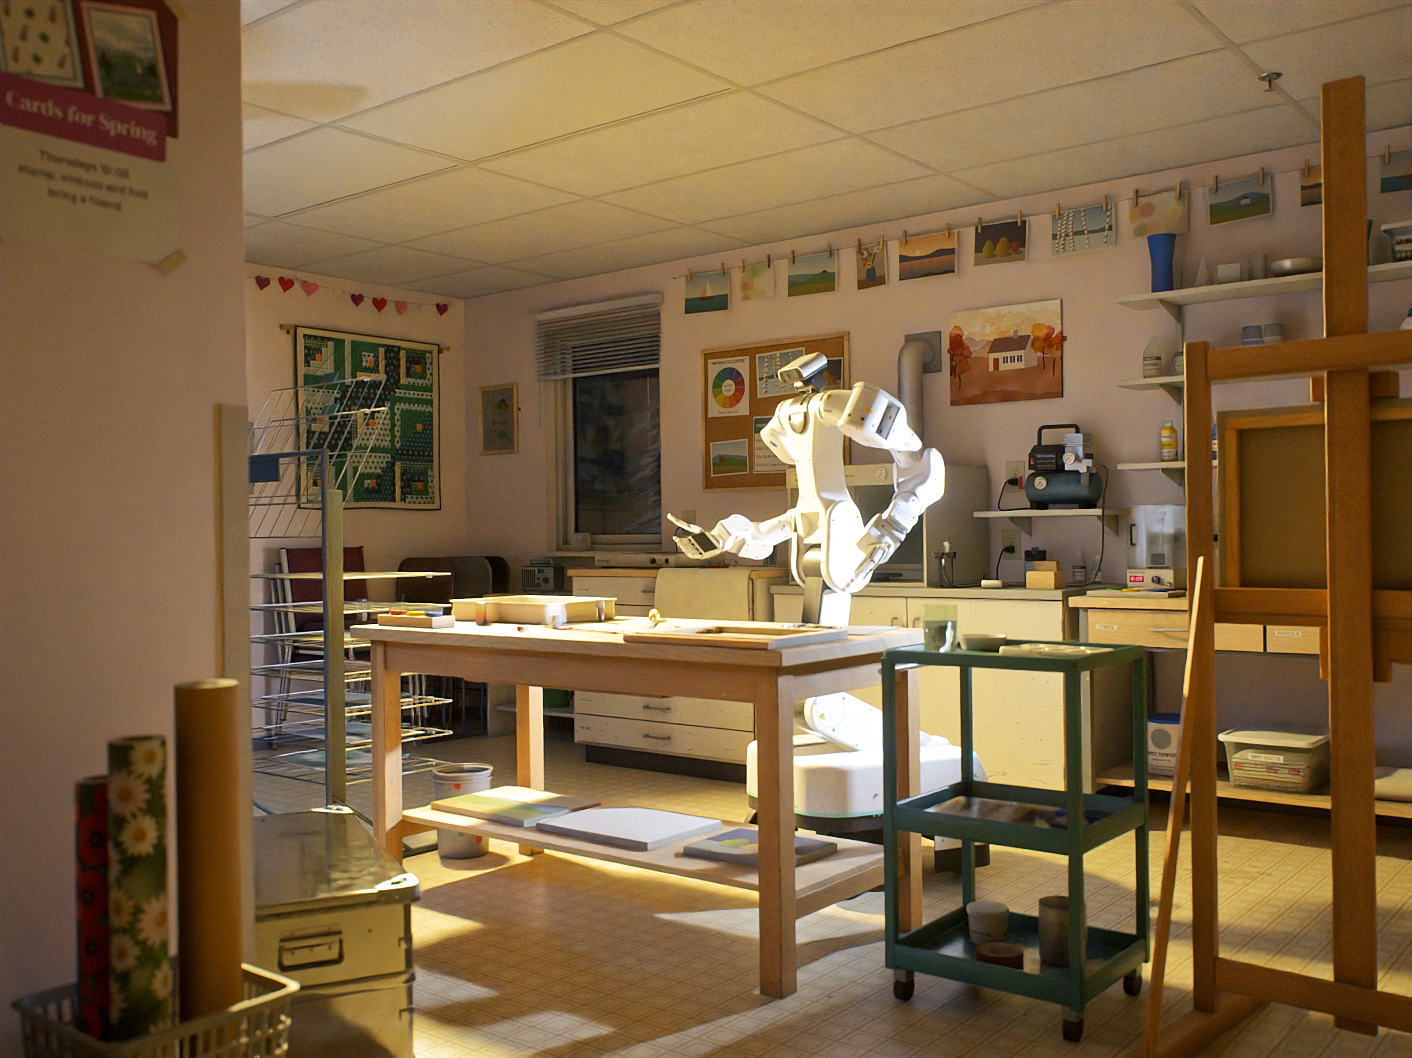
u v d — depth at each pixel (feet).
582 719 18.738
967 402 17.409
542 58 11.870
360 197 16.588
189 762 5.499
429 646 11.688
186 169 6.420
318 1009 7.922
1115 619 14.089
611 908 11.569
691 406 20.470
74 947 5.949
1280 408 8.323
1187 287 15.648
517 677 10.975
